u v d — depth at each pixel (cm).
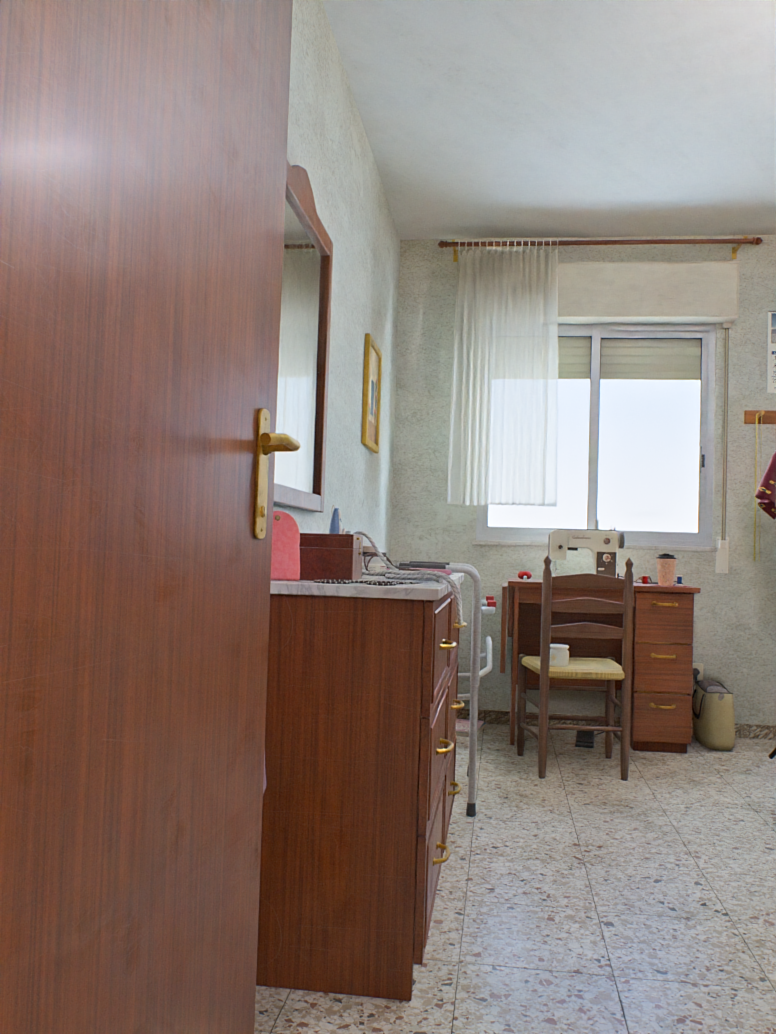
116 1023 86.5
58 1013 76.6
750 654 421.5
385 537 426.1
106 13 80.4
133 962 89.7
